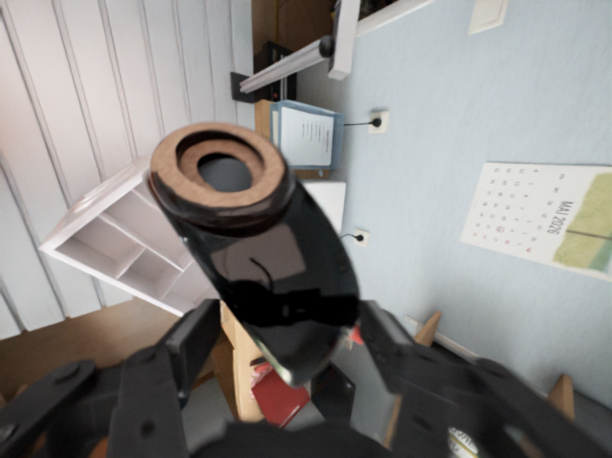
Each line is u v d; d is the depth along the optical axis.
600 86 0.496
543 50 0.550
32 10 0.322
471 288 0.769
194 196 0.073
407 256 0.933
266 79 0.442
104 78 0.388
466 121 0.695
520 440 0.717
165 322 1.480
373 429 1.300
